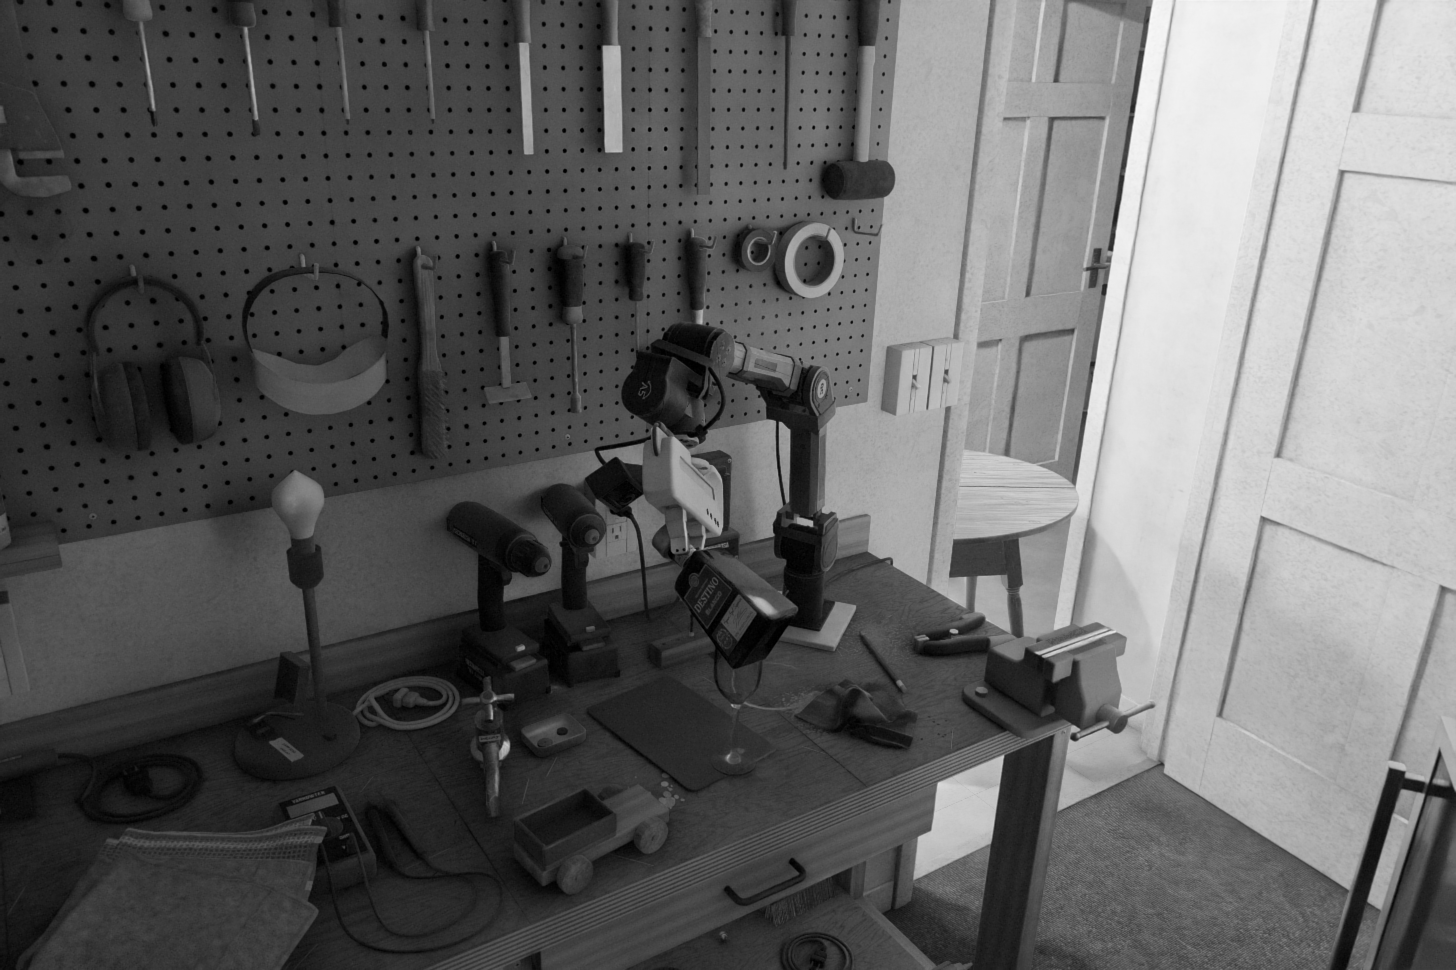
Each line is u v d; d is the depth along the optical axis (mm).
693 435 1294
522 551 1428
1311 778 2577
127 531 1321
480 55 1367
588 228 1519
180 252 1257
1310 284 2387
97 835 1259
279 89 1258
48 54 1134
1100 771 2945
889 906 2441
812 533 1703
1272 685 2638
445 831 1283
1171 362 2844
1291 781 2622
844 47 1651
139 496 1316
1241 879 2576
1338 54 2261
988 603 3819
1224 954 2359
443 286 1435
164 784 1346
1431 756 1654
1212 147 2652
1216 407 2675
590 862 1198
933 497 2107
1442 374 2207
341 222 1341
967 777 2901
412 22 1312
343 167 1322
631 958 1293
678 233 1598
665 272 1607
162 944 1042
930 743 1478
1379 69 2213
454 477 1553
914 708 1555
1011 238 3963
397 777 1373
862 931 2112
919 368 1922
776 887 1344
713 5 1515
